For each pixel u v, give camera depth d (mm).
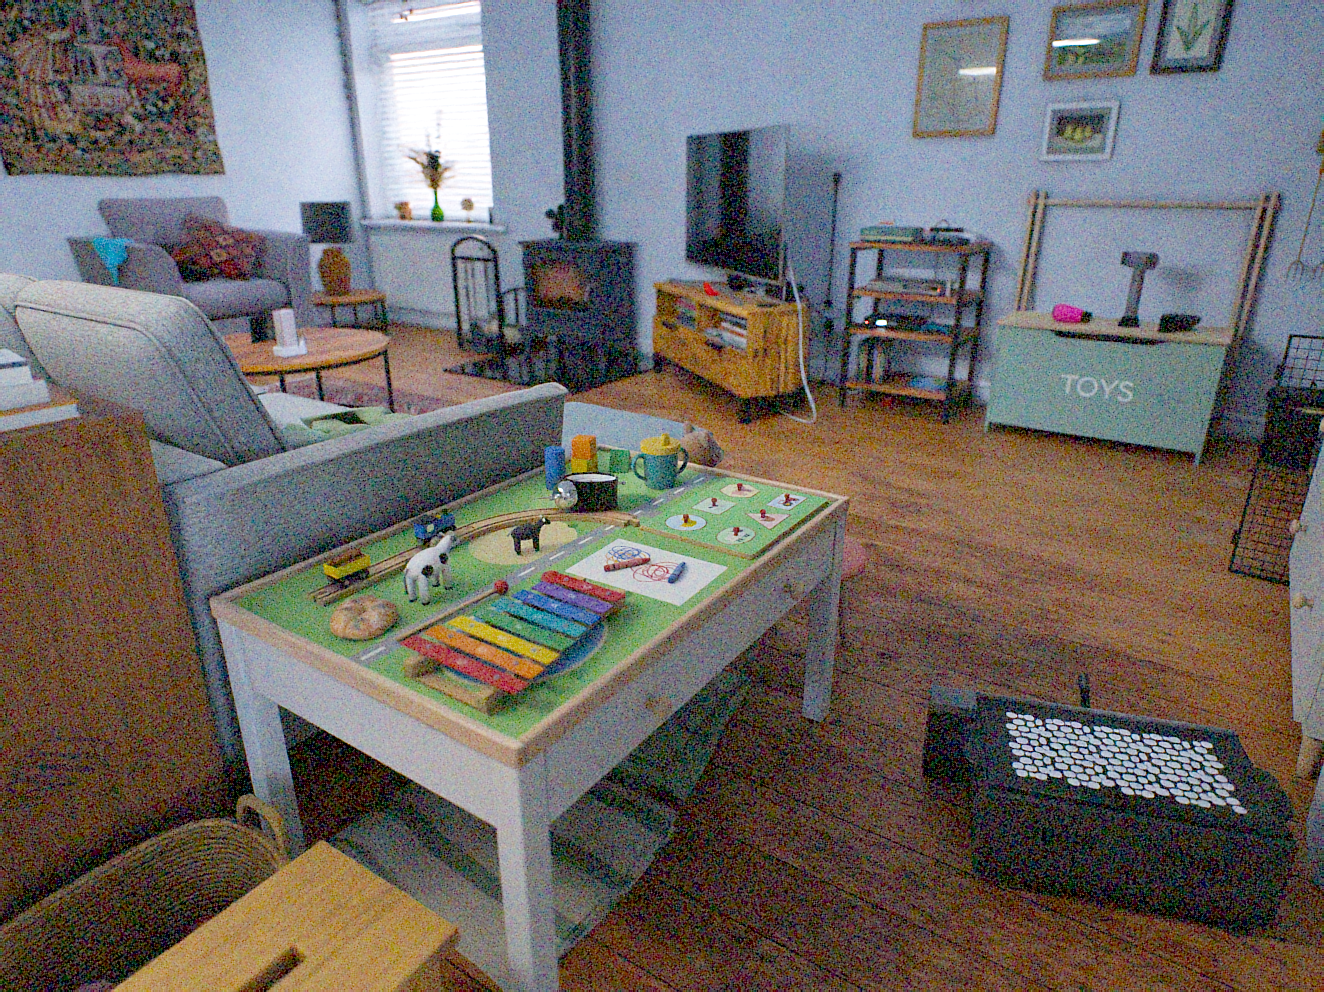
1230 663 1926
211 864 1224
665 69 4475
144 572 1144
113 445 1079
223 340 1378
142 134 4842
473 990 1158
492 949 1203
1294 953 1211
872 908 1286
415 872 1333
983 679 1867
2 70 4261
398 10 5575
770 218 3674
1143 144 3393
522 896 971
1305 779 1559
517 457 1737
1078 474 3134
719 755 1625
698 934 1243
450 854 1369
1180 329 3223
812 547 1487
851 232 4171
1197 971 1185
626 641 1114
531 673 986
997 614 2142
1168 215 3417
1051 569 2384
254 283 4703
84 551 1076
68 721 1102
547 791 963
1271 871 1179
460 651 1074
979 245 3583
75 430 1040
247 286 4659
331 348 3431
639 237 4881
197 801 1279
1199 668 1907
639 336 5091
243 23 5200
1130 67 3328
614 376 4573
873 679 1867
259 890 980
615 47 4603
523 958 1012
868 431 3658
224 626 1207
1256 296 3333
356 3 5694
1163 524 2688
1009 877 1300
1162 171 3385
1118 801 1230
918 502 2870
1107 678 1870
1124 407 3307
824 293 4345
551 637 1059
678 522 1468
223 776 1307
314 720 1155
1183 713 1749
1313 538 1826
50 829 1111
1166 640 2021
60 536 1050
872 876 1345
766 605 1371
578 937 1236
